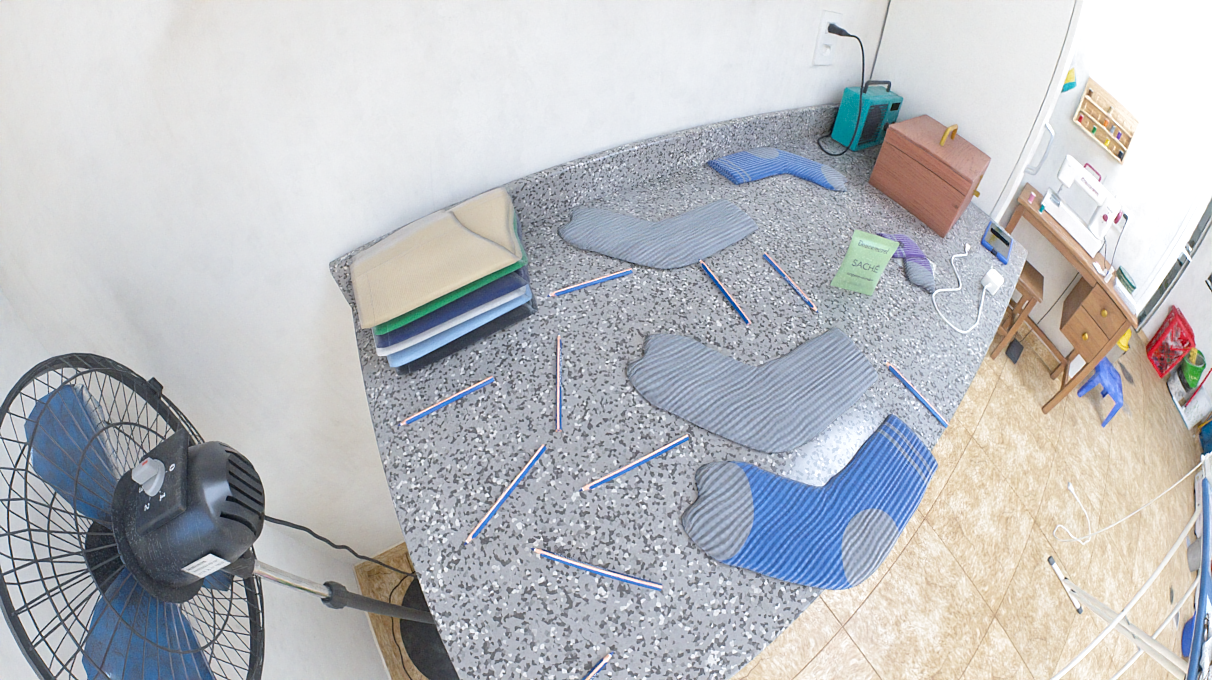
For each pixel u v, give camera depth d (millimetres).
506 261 409
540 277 522
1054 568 842
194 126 246
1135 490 879
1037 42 380
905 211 651
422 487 354
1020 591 852
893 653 857
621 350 451
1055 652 636
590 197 620
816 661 890
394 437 384
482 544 324
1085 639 592
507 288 431
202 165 277
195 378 404
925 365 431
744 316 473
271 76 278
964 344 451
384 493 863
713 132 664
